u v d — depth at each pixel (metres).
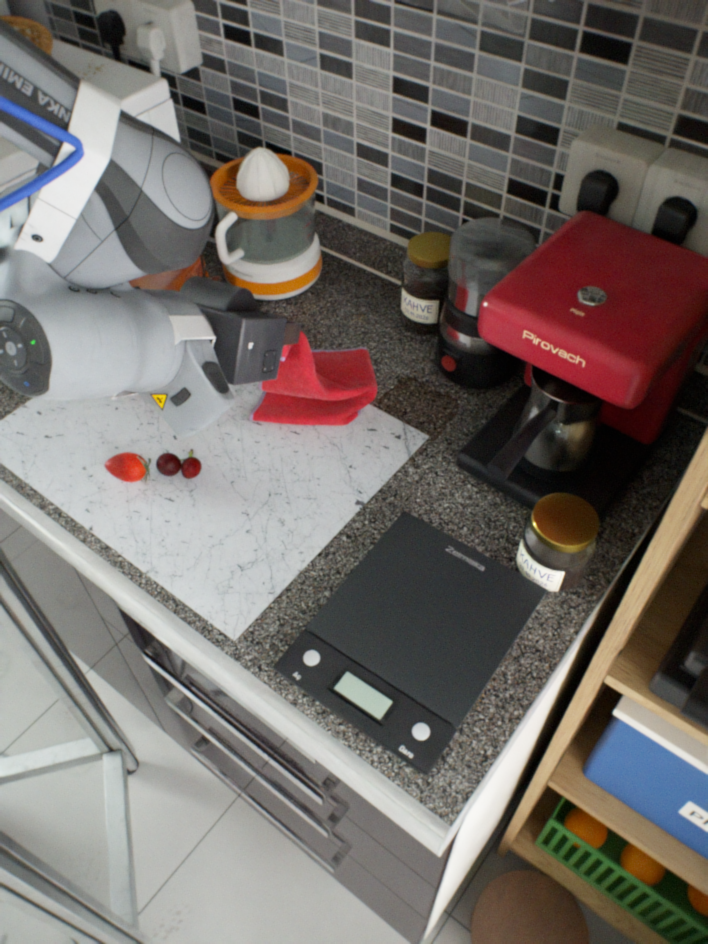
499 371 0.938
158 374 0.645
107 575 0.800
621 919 1.306
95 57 0.978
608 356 0.645
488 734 0.687
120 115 0.513
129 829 1.375
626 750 0.972
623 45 0.732
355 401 0.942
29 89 0.460
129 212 0.518
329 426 0.927
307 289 1.099
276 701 0.710
